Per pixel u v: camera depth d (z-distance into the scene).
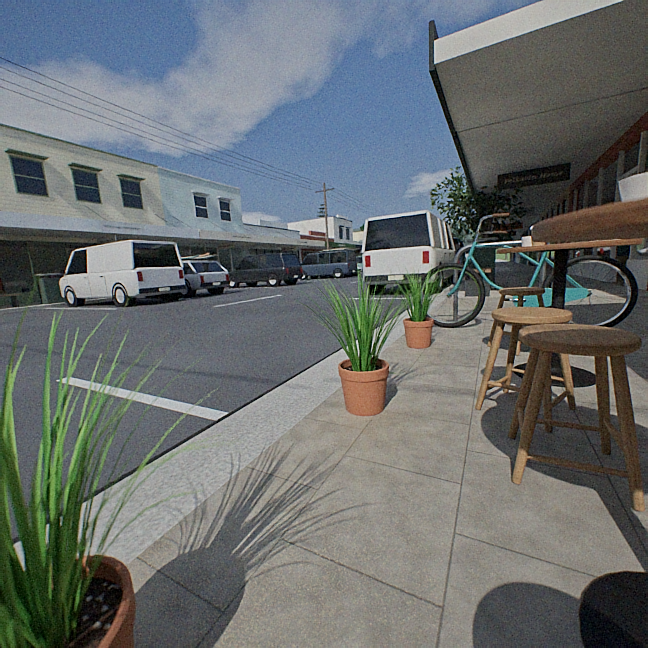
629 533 0.757
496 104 4.688
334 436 1.291
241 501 0.954
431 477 1.007
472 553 0.735
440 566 0.709
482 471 1.019
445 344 2.603
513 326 1.464
